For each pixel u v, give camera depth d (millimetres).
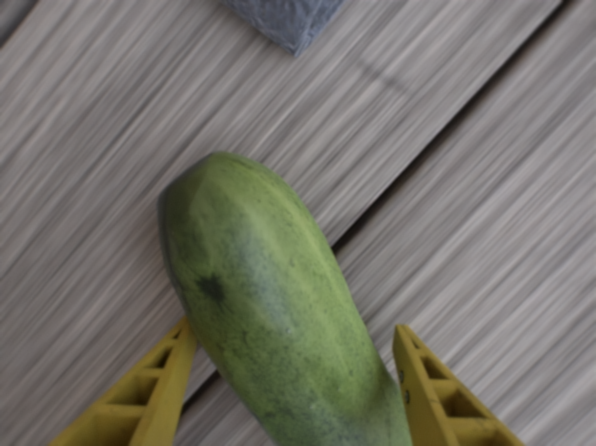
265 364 118
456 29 151
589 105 154
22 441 171
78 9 150
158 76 153
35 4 157
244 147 156
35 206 159
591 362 166
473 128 155
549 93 153
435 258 161
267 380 120
